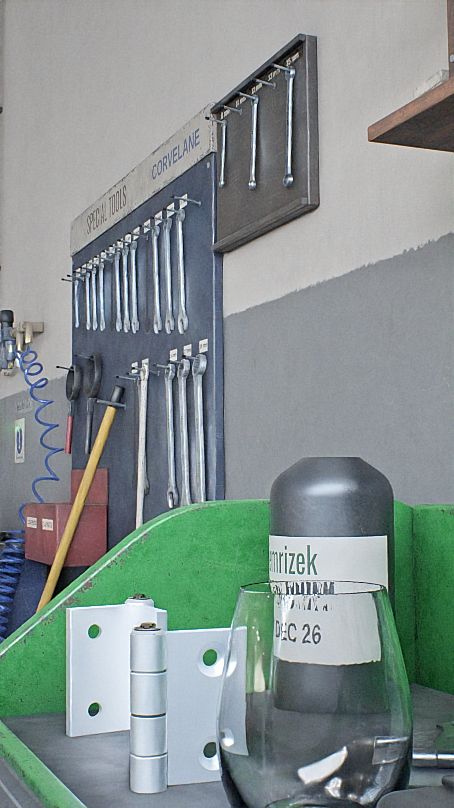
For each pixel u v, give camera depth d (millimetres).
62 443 3302
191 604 782
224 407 2136
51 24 3552
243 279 2062
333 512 699
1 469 4156
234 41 2125
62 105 3390
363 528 702
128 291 2647
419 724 685
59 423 3341
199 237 2216
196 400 2165
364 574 699
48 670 741
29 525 2987
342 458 723
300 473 716
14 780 560
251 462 2012
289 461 1866
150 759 538
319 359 1771
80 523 2736
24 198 3874
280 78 1875
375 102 1621
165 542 778
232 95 2041
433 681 821
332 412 1727
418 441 1497
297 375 1844
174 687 555
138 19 2694
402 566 849
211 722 560
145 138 2623
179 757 553
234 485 2083
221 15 2190
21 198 3921
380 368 1594
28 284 3783
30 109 3816
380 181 1603
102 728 668
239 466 2062
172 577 778
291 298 1871
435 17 1476
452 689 798
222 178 2082
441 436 1446
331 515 699
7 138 4183
